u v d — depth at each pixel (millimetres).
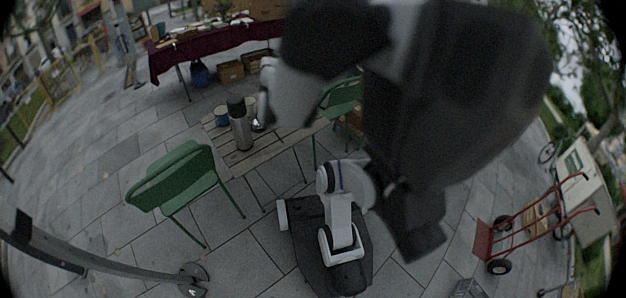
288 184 1390
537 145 2508
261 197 1299
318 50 163
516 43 77
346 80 917
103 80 2265
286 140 866
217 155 1482
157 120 1673
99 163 1218
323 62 177
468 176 271
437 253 1101
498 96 111
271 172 1440
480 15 101
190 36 1417
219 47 1639
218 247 1036
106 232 866
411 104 226
